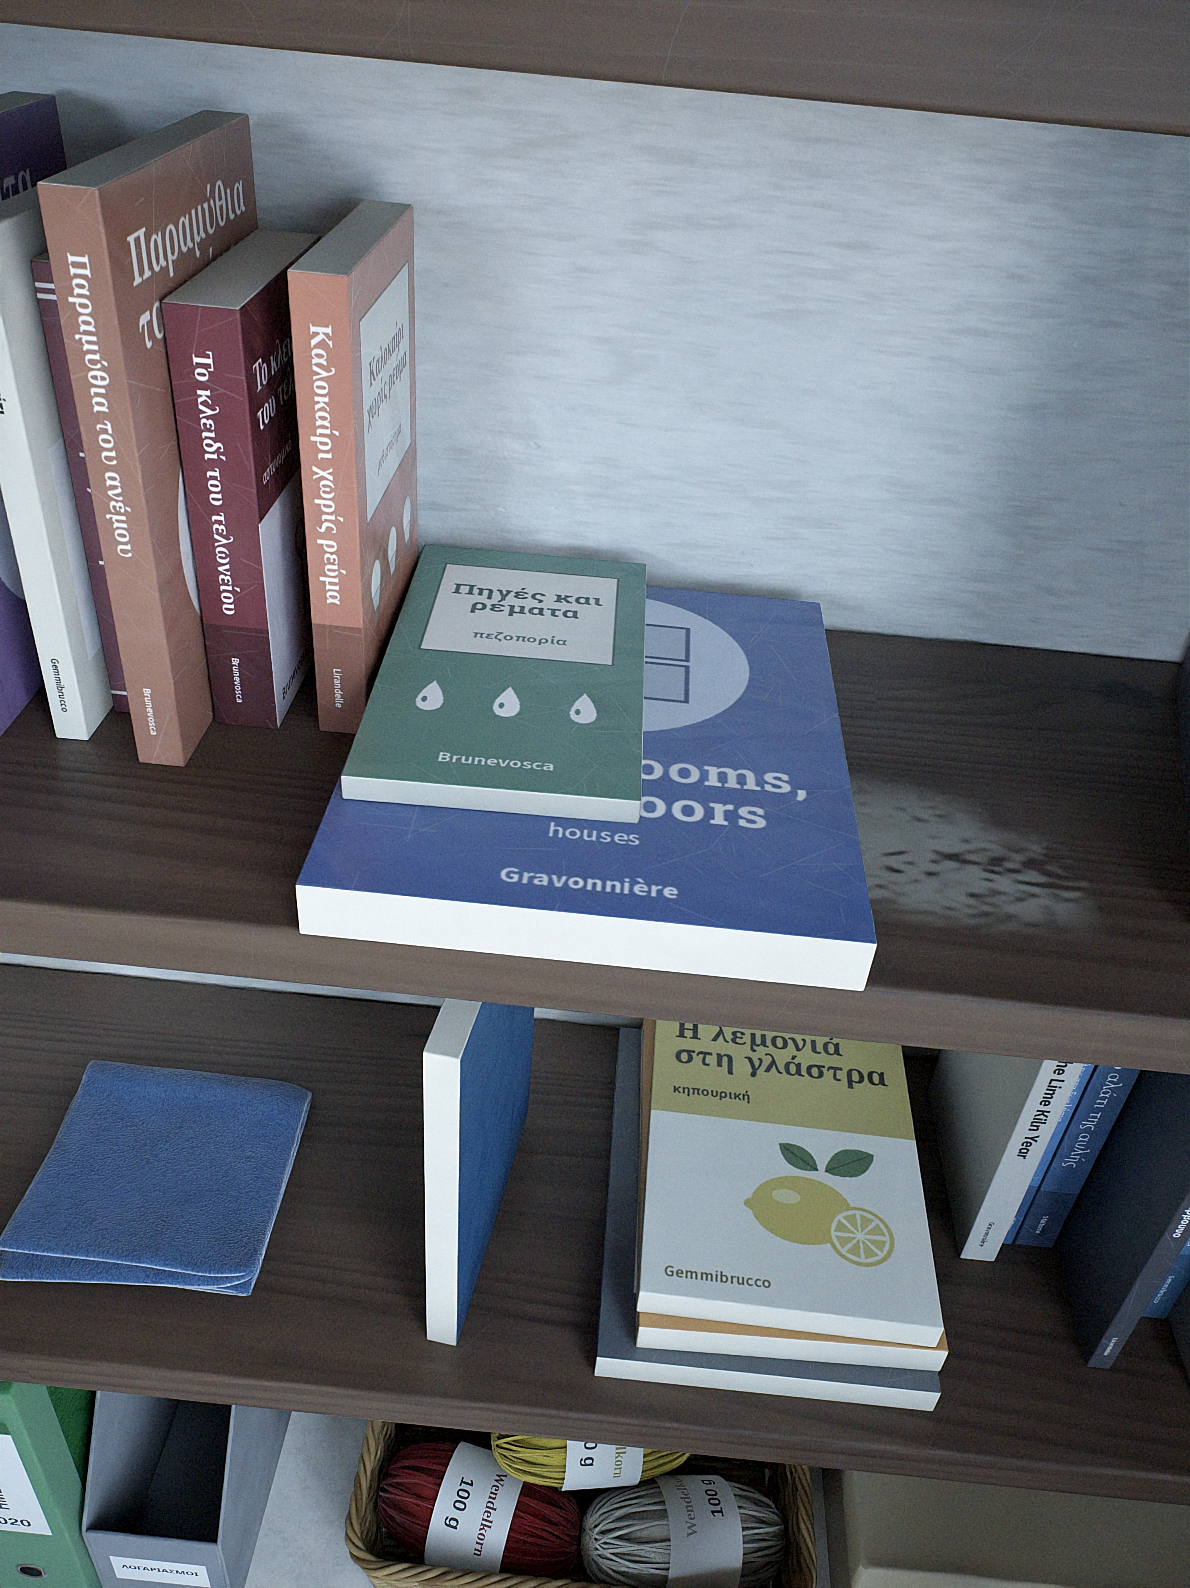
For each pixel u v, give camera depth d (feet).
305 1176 2.551
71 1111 2.578
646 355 2.030
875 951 1.589
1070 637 2.280
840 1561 3.006
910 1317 2.184
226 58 1.817
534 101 1.823
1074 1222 2.463
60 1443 2.611
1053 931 1.647
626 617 2.008
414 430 2.022
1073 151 1.815
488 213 1.918
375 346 1.680
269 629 1.786
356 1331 2.291
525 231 1.930
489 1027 2.017
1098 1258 2.336
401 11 0.953
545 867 1.546
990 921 1.654
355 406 1.600
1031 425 2.055
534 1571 2.882
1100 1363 2.333
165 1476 3.161
